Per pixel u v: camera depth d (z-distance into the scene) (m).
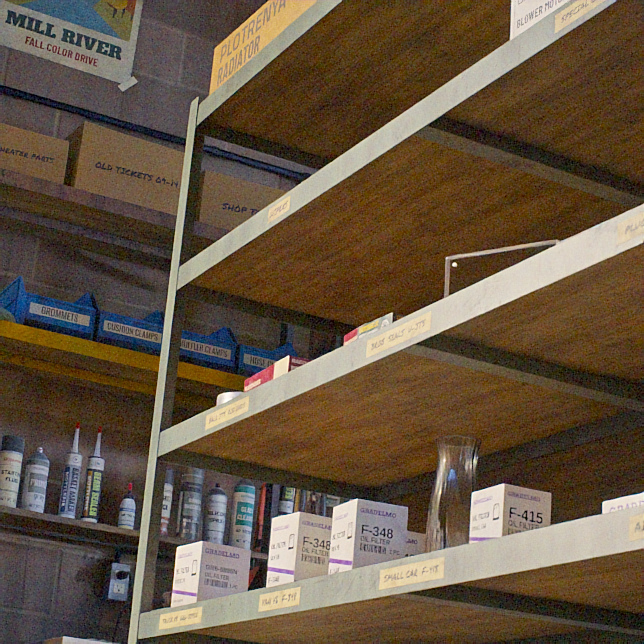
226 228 4.635
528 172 2.296
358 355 2.190
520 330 2.056
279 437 2.720
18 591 4.453
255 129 3.089
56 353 4.358
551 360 2.169
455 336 2.102
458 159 2.329
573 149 2.261
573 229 2.551
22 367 4.527
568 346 2.103
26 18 4.920
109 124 4.978
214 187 4.651
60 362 4.442
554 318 1.998
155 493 2.831
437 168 2.367
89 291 4.801
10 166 4.332
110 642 4.305
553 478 2.537
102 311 4.336
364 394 2.413
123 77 5.044
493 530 1.918
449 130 2.193
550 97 2.111
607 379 2.225
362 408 2.492
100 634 4.544
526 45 1.962
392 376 2.307
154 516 2.818
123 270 4.876
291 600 2.206
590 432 2.462
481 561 1.794
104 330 4.329
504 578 1.945
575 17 1.870
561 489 2.510
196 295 2.970
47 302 4.264
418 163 2.356
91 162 4.464
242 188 4.696
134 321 4.382
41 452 4.425
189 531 4.553
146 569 2.785
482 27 2.626
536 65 2.027
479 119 2.195
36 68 4.897
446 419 2.514
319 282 2.900
